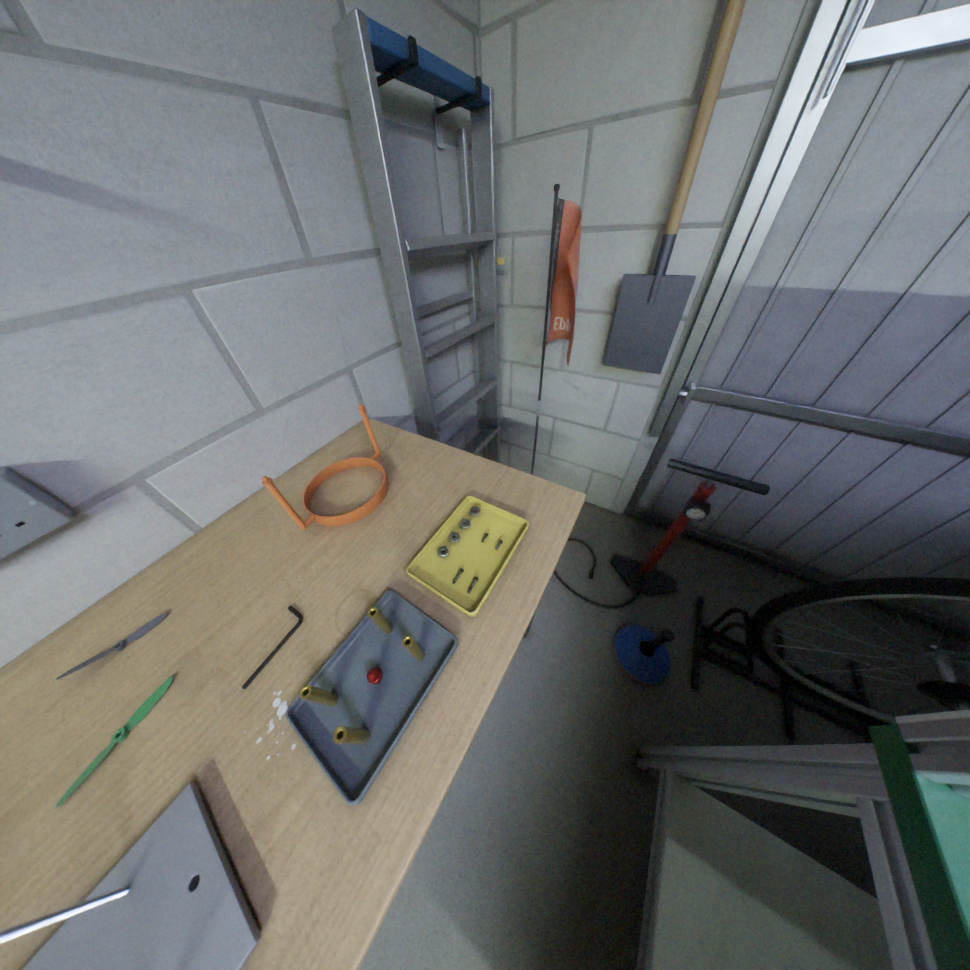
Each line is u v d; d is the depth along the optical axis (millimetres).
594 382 1020
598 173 664
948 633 801
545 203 765
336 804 222
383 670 300
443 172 676
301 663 312
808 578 983
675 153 571
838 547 878
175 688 297
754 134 496
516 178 764
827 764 278
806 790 284
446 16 532
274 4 335
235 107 346
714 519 1100
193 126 322
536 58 590
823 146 476
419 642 320
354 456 617
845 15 378
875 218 490
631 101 557
